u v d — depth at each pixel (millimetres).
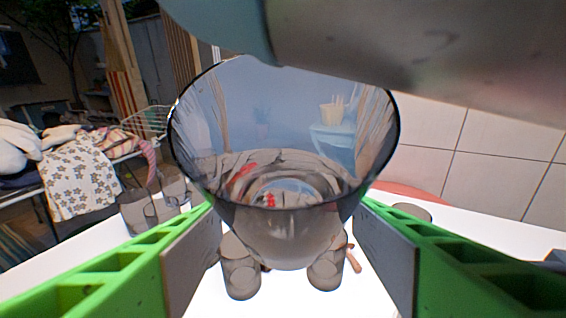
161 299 52
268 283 383
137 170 2889
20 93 4645
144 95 2711
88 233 515
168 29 1939
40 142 785
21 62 4627
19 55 4576
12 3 4356
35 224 1909
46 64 4913
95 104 5133
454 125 992
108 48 2347
